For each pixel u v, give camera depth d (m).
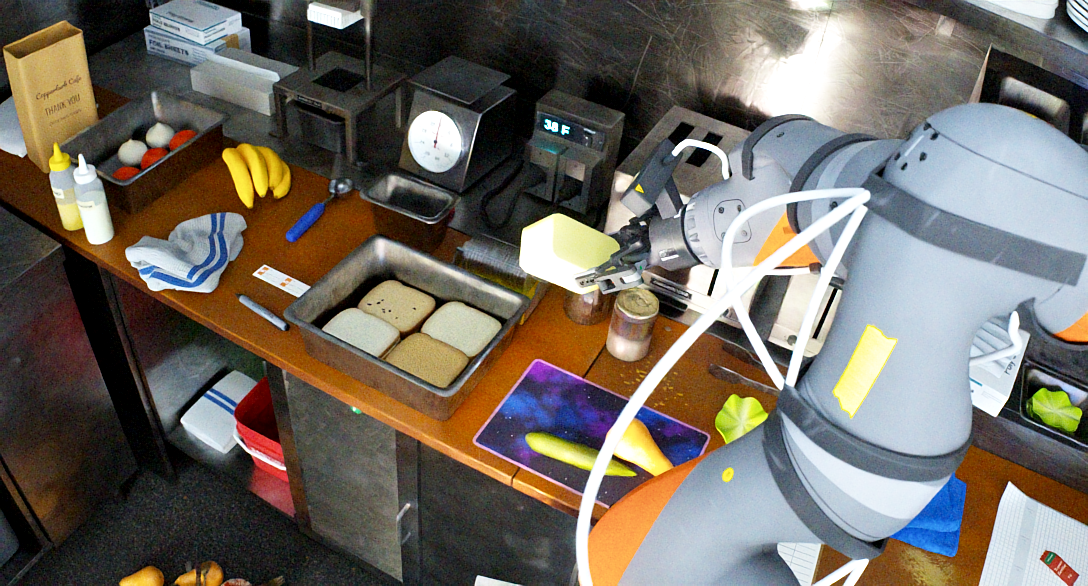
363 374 1.330
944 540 1.210
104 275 1.641
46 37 1.631
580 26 1.742
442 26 1.906
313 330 1.299
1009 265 0.467
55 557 1.915
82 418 1.746
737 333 1.541
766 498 0.587
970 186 0.463
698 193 0.959
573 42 1.773
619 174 1.455
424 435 1.296
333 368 1.376
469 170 1.761
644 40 1.692
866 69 1.501
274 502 1.907
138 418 1.980
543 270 1.054
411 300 1.476
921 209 0.478
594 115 1.682
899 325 0.507
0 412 1.499
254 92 1.930
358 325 1.397
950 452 0.538
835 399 0.554
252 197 1.641
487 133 1.761
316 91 1.775
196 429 2.002
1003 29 1.058
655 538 0.651
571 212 1.771
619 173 1.454
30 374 1.552
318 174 1.791
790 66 1.574
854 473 0.543
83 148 1.679
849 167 0.680
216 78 1.960
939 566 1.183
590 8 1.706
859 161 0.673
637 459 1.257
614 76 1.775
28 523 1.698
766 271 0.489
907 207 0.487
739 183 0.895
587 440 1.317
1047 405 1.369
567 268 1.044
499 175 1.848
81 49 1.625
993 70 1.313
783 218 0.857
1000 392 1.295
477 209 1.746
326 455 1.597
